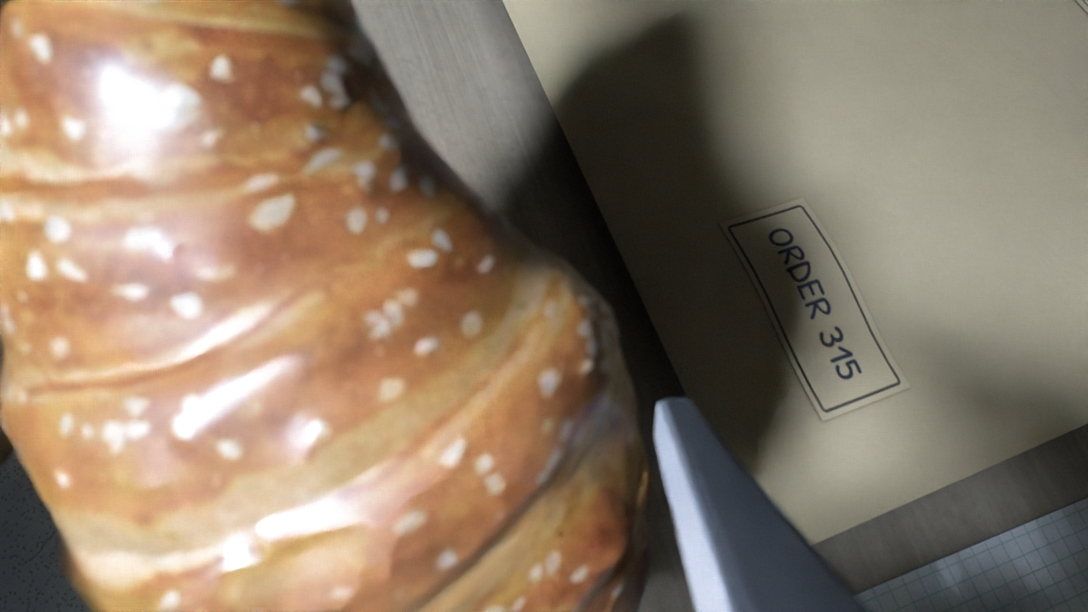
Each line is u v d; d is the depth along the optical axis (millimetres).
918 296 240
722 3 280
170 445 84
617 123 253
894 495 220
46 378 90
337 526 86
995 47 290
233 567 87
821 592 78
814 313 233
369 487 86
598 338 101
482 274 95
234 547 87
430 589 92
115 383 86
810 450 216
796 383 225
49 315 87
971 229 254
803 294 234
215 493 86
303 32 86
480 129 265
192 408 83
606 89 258
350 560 87
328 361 84
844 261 241
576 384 97
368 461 86
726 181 251
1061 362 239
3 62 85
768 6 282
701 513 90
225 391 83
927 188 258
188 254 82
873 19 286
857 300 237
